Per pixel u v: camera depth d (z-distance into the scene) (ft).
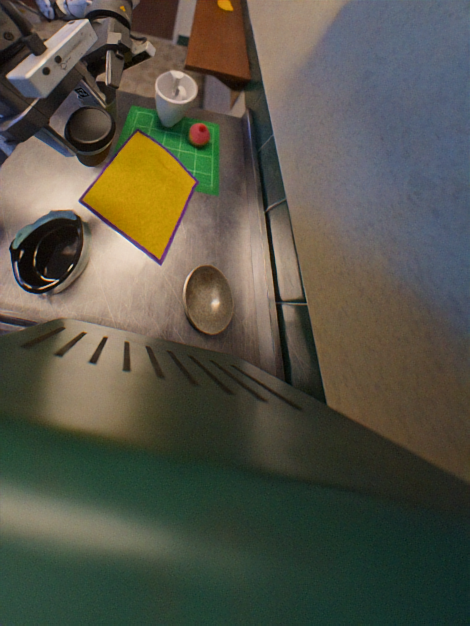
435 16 0.819
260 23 2.754
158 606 0.187
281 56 1.988
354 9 1.230
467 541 0.240
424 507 0.263
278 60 2.030
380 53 1.011
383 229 0.836
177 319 1.330
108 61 1.107
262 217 1.624
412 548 0.228
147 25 8.037
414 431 0.637
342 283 0.950
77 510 0.211
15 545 0.195
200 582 0.196
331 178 1.132
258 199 1.710
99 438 0.258
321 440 0.373
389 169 0.862
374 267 0.838
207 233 1.665
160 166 1.910
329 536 0.225
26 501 0.210
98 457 0.240
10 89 0.699
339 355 0.896
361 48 1.124
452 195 0.666
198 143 2.070
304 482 0.260
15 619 0.176
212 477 0.245
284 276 1.306
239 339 1.313
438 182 0.706
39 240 1.452
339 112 1.175
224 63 2.731
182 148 2.111
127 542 0.204
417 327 0.679
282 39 2.043
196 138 2.069
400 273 0.753
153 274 1.454
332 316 0.962
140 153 2.005
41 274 1.347
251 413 0.420
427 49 0.821
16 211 1.572
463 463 0.541
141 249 1.532
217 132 2.302
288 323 1.194
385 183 0.865
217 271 1.411
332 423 0.463
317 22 1.553
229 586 0.197
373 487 0.276
